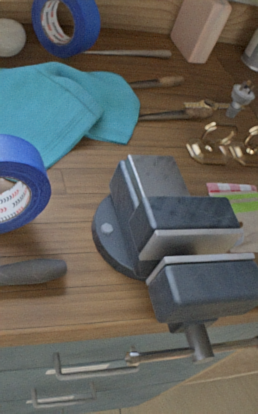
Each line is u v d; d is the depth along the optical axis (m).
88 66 0.673
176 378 0.902
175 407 1.308
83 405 1.066
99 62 0.683
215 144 0.571
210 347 0.375
